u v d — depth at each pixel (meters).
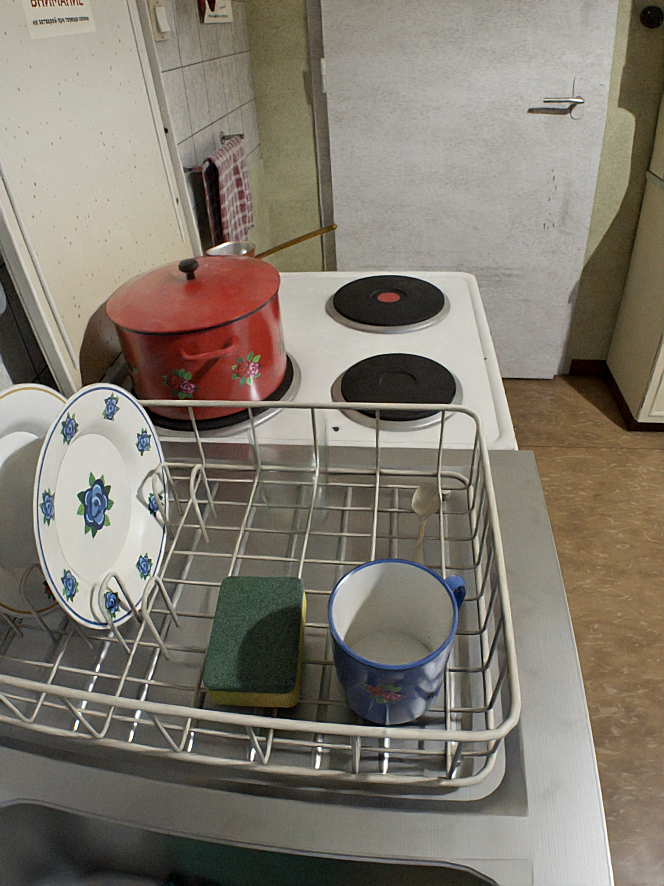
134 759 0.370
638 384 1.782
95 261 0.691
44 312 0.589
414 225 1.830
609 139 1.602
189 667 0.428
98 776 0.353
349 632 0.394
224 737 0.382
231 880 0.381
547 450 1.829
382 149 1.685
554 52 1.427
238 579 0.433
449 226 1.816
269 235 1.945
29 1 0.512
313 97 1.643
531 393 2.082
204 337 0.600
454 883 0.316
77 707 0.400
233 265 0.692
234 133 1.476
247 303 0.616
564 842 0.300
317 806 0.334
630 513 1.582
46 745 0.377
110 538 0.445
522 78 1.490
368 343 0.814
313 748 0.371
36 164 0.559
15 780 0.349
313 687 0.410
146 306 0.621
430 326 0.841
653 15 1.308
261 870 0.349
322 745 0.359
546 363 2.095
